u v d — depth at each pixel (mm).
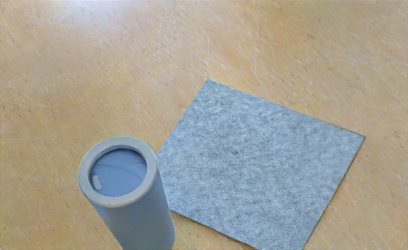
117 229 862
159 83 1084
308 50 1066
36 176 1043
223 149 1006
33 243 993
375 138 979
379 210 929
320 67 1048
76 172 1035
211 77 1073
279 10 1111
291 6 1111
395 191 937
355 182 953
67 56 1140
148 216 844
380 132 982
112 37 1143
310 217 936
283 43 1080
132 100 1078
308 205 944
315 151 980
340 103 1014
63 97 1103
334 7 1095
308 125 1001
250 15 1116
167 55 1107
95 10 1176
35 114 1097
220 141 1013
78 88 1106
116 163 833
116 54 1125
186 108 1055
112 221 842
